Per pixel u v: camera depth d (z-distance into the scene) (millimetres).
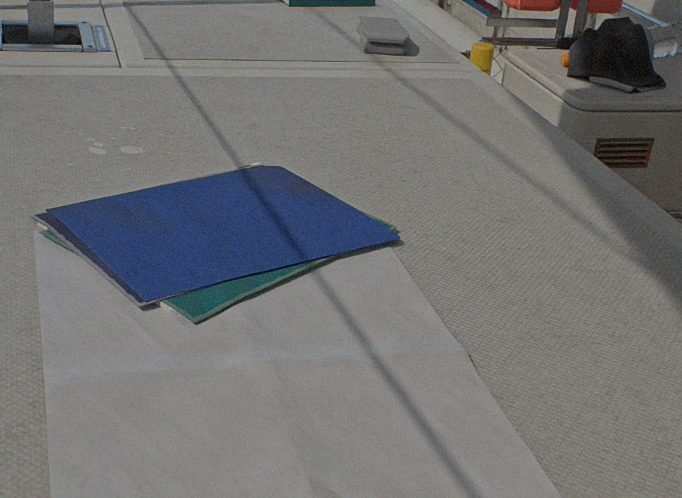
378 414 640
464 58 1413
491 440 627
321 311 747
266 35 1415
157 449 589
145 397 631
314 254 813
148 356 673
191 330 707
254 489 565
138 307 719
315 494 564
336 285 785
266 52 1340
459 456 608
